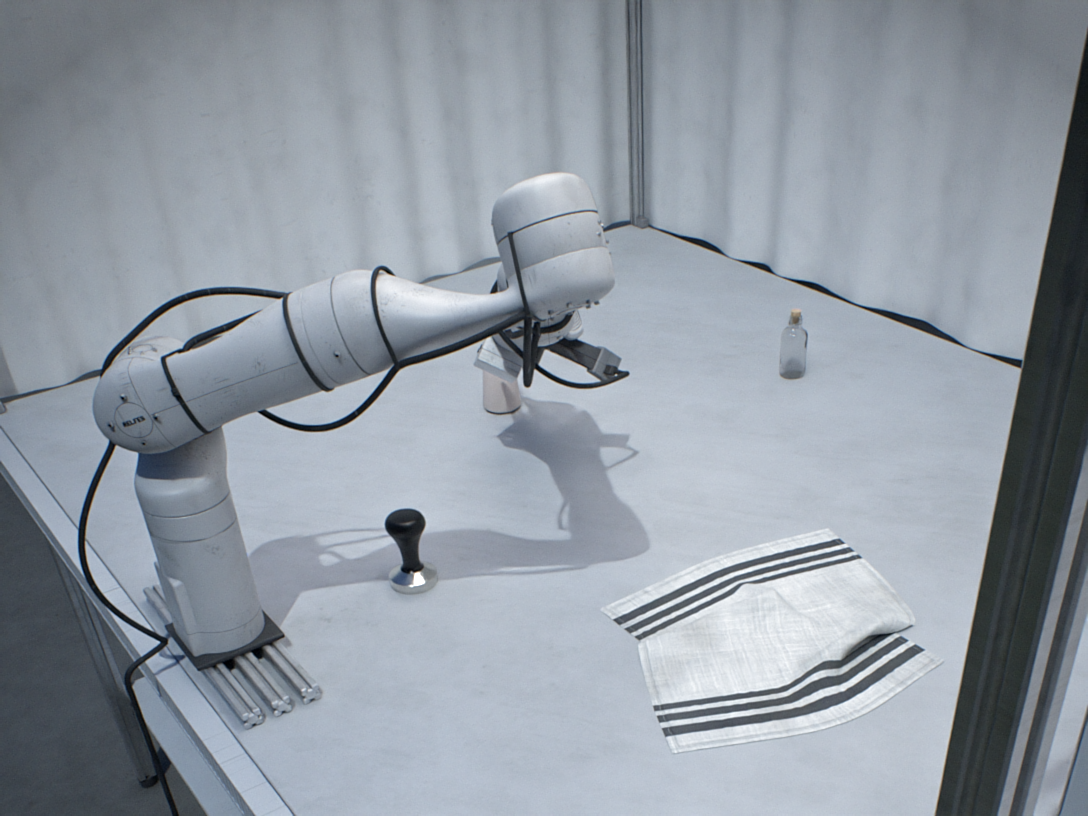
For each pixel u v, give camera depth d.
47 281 1.910
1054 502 0.273
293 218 2.084
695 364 1.910
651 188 2.395
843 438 1.690
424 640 1.372
